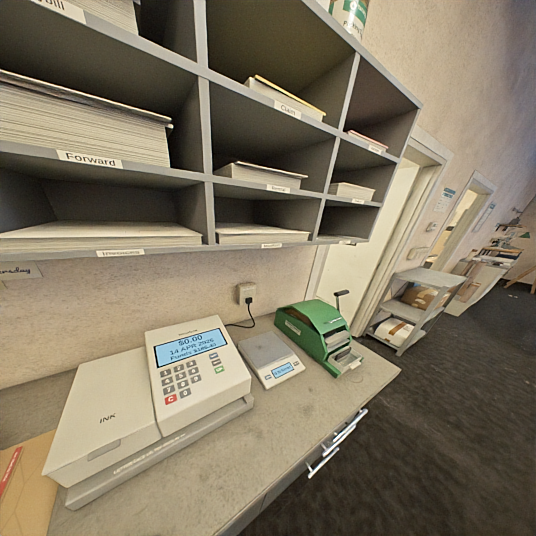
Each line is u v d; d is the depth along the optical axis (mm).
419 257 1797
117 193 426
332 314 689
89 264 466
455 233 2336
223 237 324
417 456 990
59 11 148
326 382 576
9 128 166
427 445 1042
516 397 1377
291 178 338
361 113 452
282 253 802
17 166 240
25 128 170
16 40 177
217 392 399
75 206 400
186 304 670
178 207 460
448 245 2412
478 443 1068
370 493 845
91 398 364
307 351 685
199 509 317
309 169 404
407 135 443
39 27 161
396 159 459
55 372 545
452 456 1000
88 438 302
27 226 283
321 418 472
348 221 612
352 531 739
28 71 219
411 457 984
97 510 309
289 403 504
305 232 427
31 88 160
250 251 707
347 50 285
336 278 1944
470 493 866
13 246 200
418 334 1942
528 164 2308
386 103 407
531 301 3263
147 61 192
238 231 354
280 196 413
